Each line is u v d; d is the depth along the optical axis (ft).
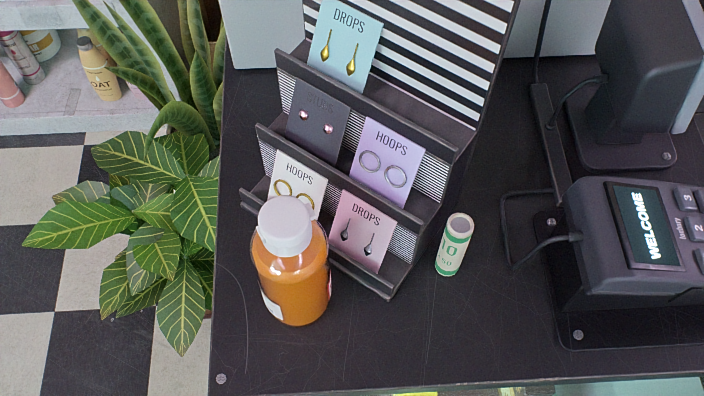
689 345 1.616
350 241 1.656
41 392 4.713
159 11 4.930
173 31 5.361
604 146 1.879
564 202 1.558
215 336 1.620
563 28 1.949
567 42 2.004
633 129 1.682
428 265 1.719
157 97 4.280
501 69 2.052
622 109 1.645
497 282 1.697
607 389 2.591
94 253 5.255
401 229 1.560
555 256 1.659
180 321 3.915
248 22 1.849
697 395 1.946
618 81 1.654
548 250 1.710
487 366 1.589
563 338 1.615
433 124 1.479
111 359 4.834
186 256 4.033
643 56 1.518
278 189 1.707
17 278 5.144
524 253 1.739
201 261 4.142
